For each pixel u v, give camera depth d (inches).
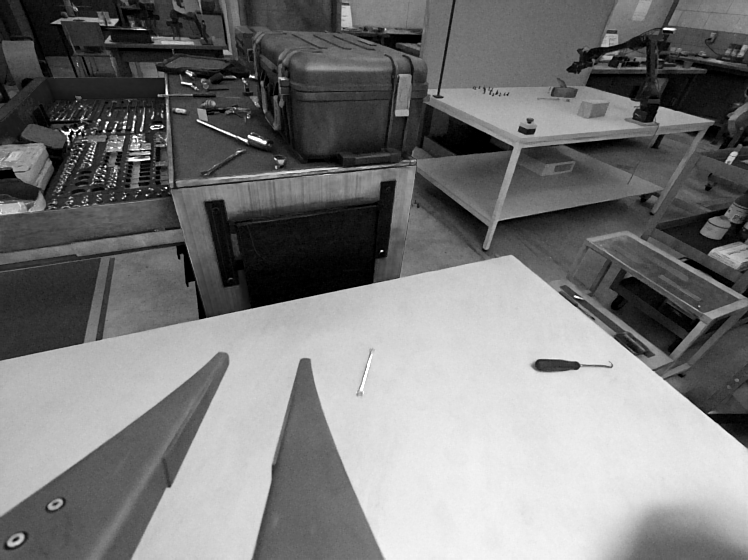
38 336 67.52
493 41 114.76
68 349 30.06
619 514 23.11
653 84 95.91
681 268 65.71
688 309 57.77
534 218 118.56
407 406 28.08
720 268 63.56
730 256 63.44
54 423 25.18
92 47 192.04
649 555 21.48
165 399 5.46
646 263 66.22
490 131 89.48
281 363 30.42
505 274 42.42
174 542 20.41
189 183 30.52
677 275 63.83
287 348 31.70
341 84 32.01
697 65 201.74
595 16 124.09
